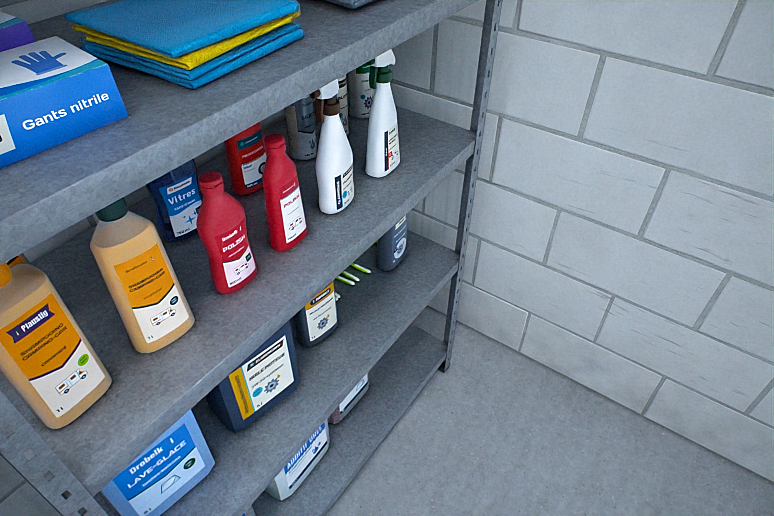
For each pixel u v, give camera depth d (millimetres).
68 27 798
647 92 1219
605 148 1354
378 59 994
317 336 1314
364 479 1638
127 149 548
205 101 626
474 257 1848
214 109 612
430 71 1531
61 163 528
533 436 1745
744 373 1480
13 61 557
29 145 532
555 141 1422
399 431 1756
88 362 715
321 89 891
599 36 1212
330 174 1001
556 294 1722
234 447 1128
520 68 1366
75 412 724
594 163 1392
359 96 1314
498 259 1786
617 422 1784
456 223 1807
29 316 616
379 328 1368
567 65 1292
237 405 1093
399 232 1464
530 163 1505
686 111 1194
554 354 1884
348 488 1618
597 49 1232
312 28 799
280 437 1145
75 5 874
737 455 1655
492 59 1170
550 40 1283
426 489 1616
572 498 1599
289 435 1149
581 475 1650
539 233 1626
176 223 976
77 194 509
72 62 558
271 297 901
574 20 1225
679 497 1602
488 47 1130
